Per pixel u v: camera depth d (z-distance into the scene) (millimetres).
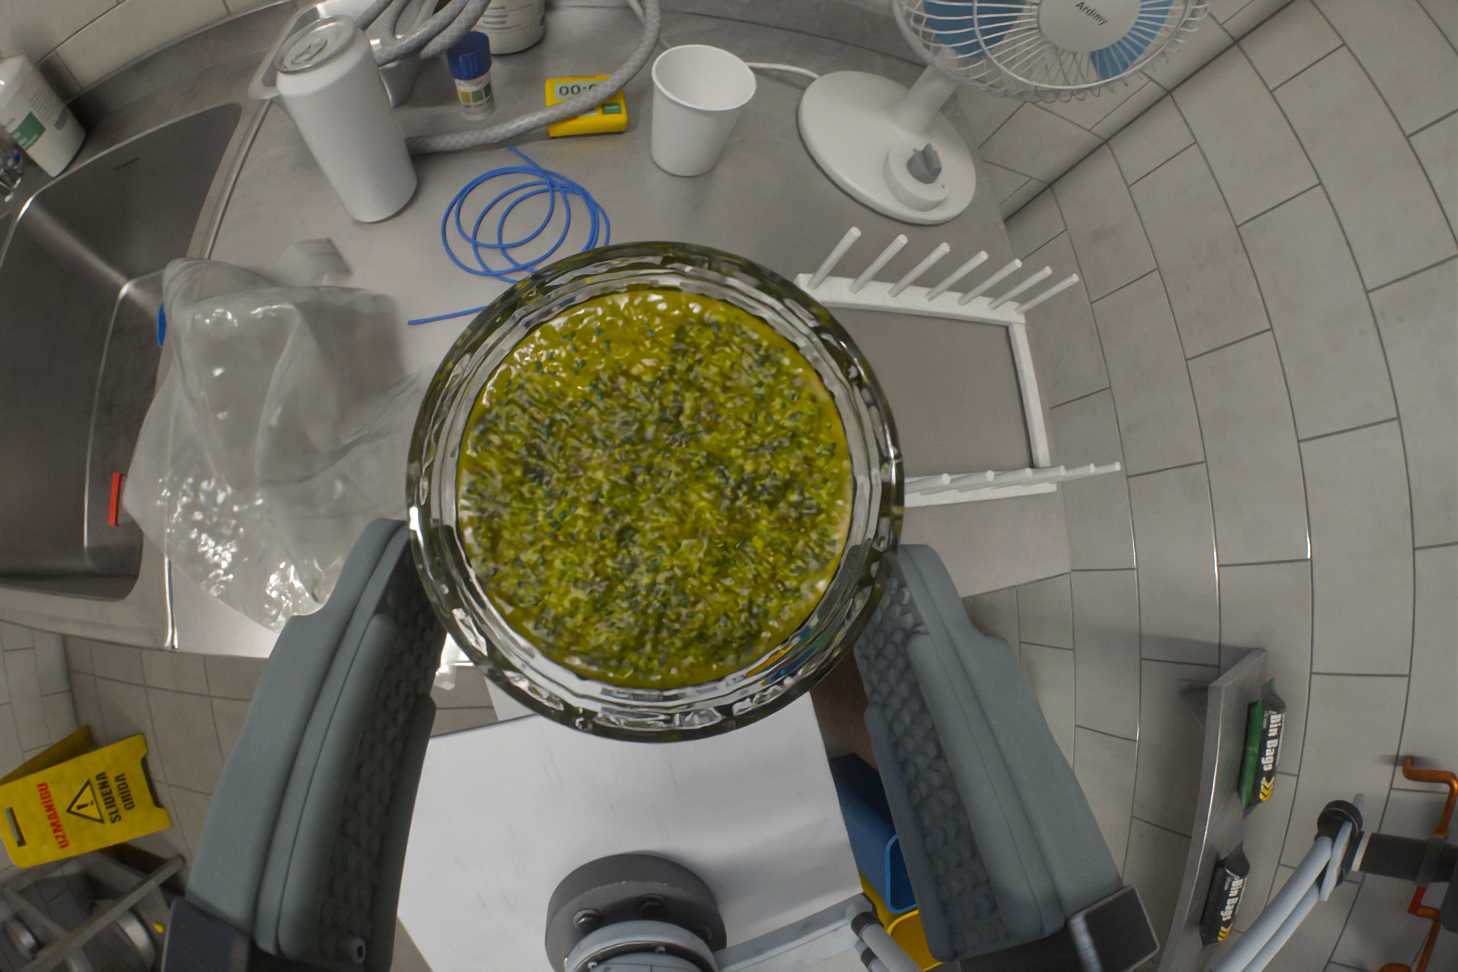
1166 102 515
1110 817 675
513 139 363
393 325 316
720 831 398
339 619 56
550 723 377
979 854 55
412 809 59
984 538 428
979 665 71
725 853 395
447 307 330
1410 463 274
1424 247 214
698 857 388
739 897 390
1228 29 348
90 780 412
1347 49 208
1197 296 555
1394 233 249
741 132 426
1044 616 892
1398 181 221
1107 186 670
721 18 450
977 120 641
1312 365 399
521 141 364
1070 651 822
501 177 355
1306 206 359
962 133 520
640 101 402
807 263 420
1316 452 404
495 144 357
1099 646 758
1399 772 221
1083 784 750
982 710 65
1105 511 757
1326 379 382
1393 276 266
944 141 463
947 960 52
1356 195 285
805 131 434
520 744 366
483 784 350
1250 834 411
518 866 342
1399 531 288
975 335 462
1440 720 186
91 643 638
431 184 337
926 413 430
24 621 138
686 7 429
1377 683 289
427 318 322
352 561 66
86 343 342
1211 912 358
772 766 422
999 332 473
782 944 313
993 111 618
